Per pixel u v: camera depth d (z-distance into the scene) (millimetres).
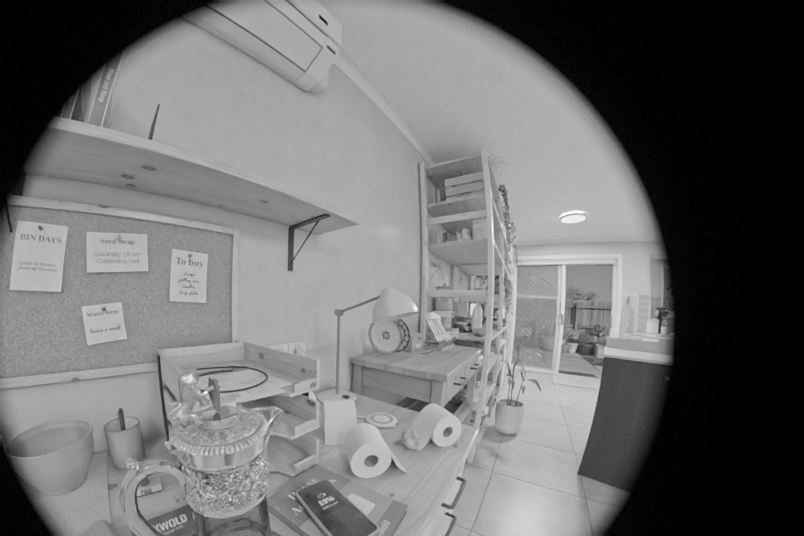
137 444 430
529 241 3642
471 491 1212
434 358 1121
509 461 1446
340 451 565
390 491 420
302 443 536
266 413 245
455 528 964
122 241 473
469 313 2945
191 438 175
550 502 999
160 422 573
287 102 773
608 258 2803
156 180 452
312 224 820
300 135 838
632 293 2581
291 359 546
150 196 513
